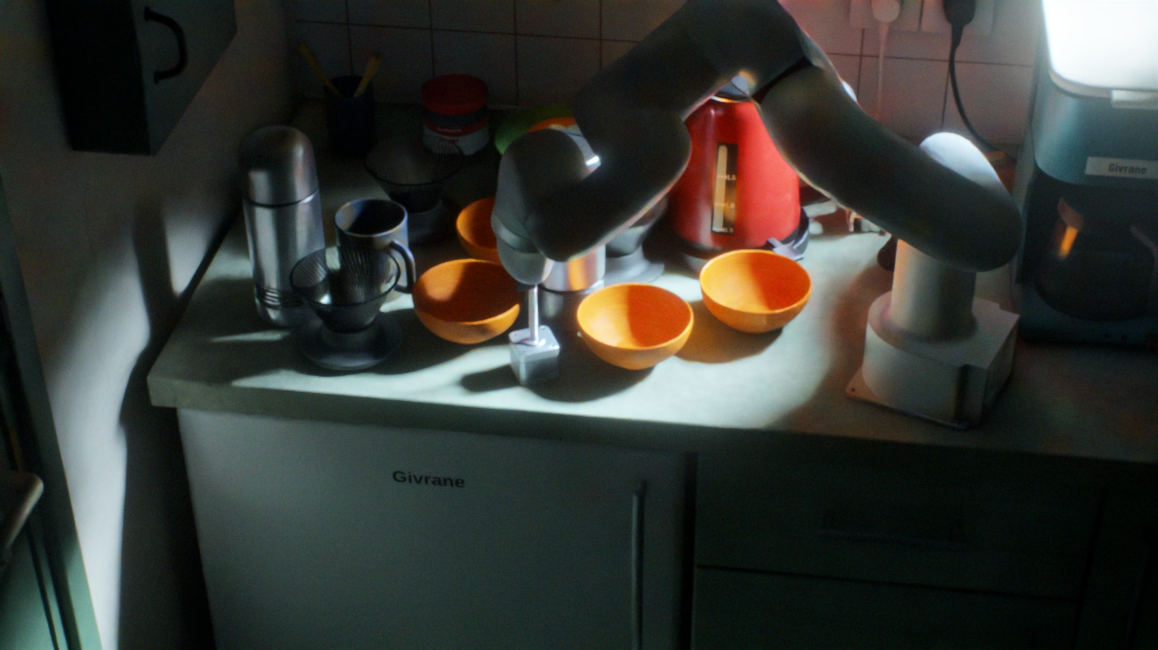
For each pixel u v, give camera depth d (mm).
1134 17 1902
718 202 2030
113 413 1881
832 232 2146
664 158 1618
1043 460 1820
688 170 2036
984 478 1856
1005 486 1858
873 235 2140
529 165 1656
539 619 2071
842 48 2275
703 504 1925
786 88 1607
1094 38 1862
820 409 1873
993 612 1956
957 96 2231
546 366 1900
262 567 2084
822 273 2076
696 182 2033
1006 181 2172
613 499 1955
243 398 1915
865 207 1617
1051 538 1888
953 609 1961
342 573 2072
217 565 2092
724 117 1982
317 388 1901
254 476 2006
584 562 2013
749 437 1854
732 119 1981
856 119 1578
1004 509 1875
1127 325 1931
